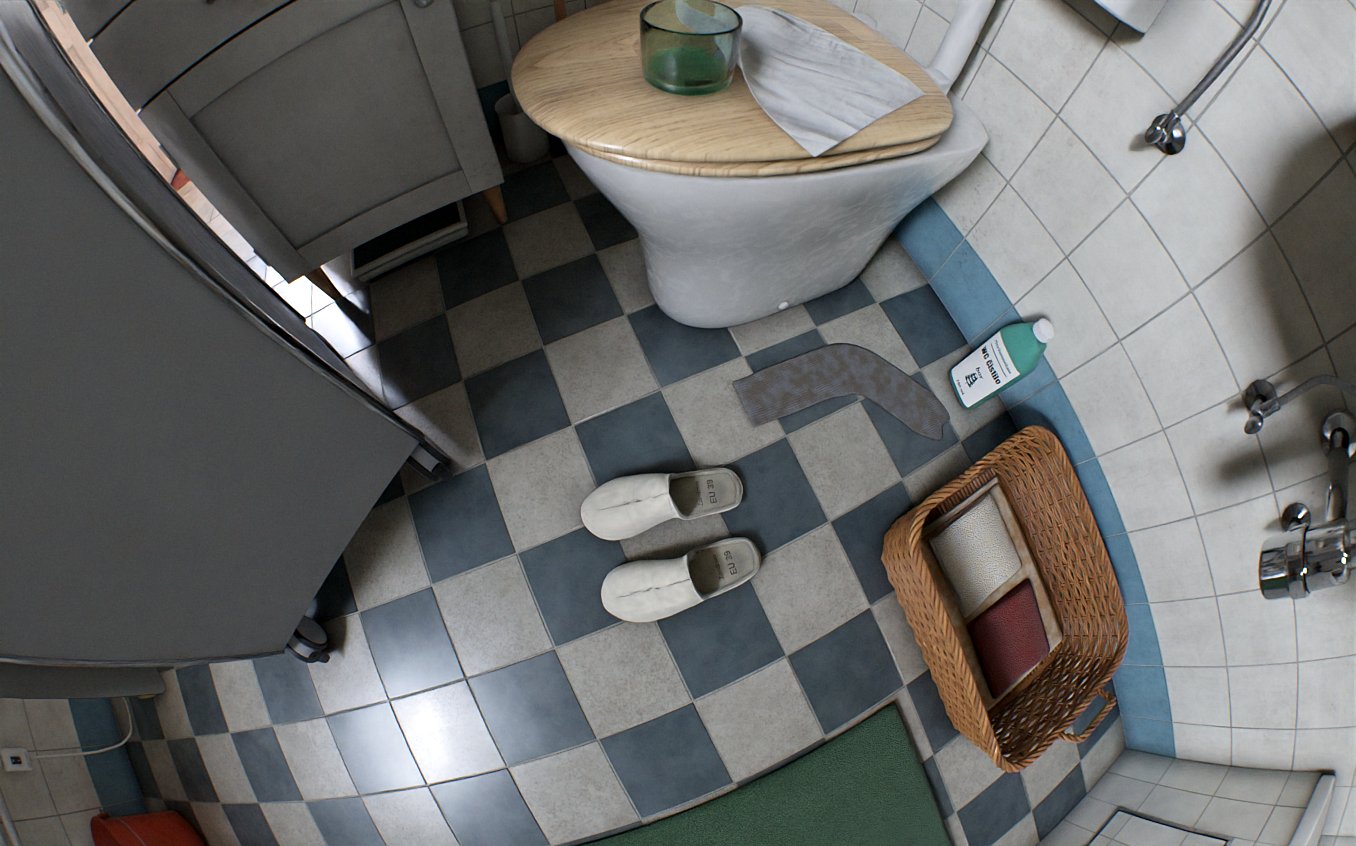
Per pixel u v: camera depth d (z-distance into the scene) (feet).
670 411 2.383
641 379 2.433
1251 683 0.733
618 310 2.574
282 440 1.194
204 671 1.655
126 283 0.511
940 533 2.041
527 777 1.711
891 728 1.797
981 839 1.514
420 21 1.317
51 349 0.359
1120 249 1.358
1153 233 1.159
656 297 2.486
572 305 2.578
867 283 2.712
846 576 2.109
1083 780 1.564
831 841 1.585
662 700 1.887
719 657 1.967
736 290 2.142
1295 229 0.479
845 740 1.784
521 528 2.146
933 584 1.632
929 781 1.699
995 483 2.219
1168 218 1.058
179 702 1.524
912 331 2.607
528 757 1.751
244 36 0.903
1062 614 1.962
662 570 1.921
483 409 2.347
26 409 0.313
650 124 1.062
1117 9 0.639
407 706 1.789
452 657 1.904
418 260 2.683
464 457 2.254
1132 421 1.556
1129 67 0.895
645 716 1.856
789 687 1.915
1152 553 1.513
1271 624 0.696
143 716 1.386
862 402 2.432
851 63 1.234
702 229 1.503
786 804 1.669
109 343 0.514
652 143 1.051
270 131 1.346
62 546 0.440
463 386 2.394
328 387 1.299
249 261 2.707
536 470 2.248
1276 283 0.637
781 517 2.206
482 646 1.934
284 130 1.390
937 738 1.790
